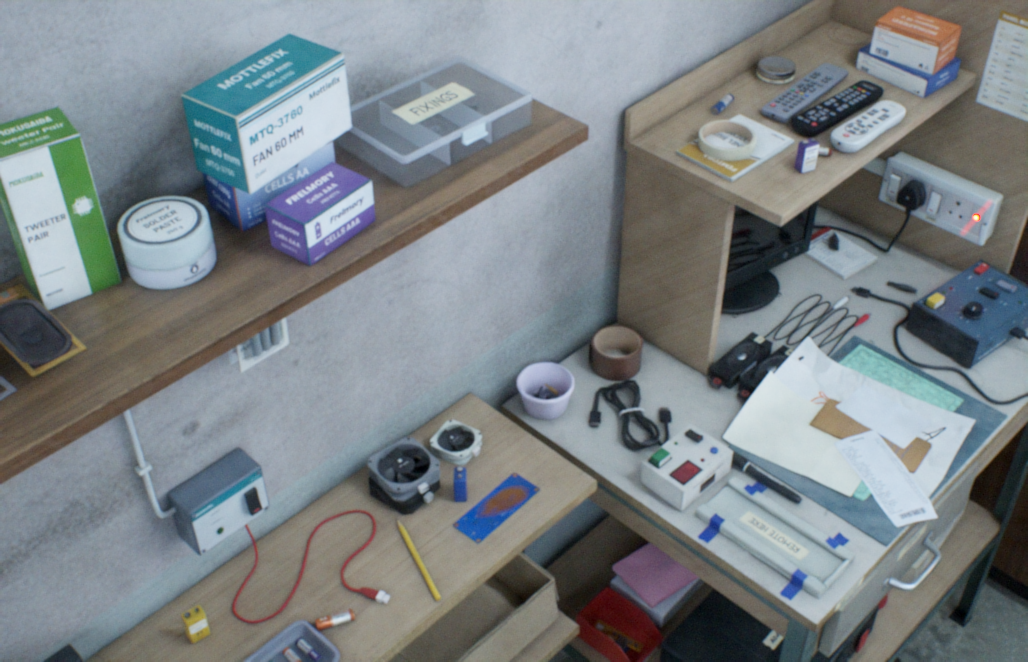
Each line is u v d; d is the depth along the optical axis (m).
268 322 1.143
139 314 1.134
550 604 1.909
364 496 1.704
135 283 1.169
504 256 1.763
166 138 1.236
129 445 1.396
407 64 1.438
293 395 1.565
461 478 1.666
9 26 1.061
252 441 1.548
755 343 1.983
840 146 1.779
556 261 1.869
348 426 1.680
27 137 1.058
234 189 1.196
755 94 1.918
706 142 1.770
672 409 1.910
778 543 1.697
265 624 1.544
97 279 1.152
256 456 1.568
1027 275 2.172
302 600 1.571
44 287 1.124
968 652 2.501
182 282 1.159
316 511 1.684
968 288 2.029
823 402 1.907
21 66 1.086
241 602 1.570
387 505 1.691
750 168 1.752
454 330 1.758
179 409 1.428
